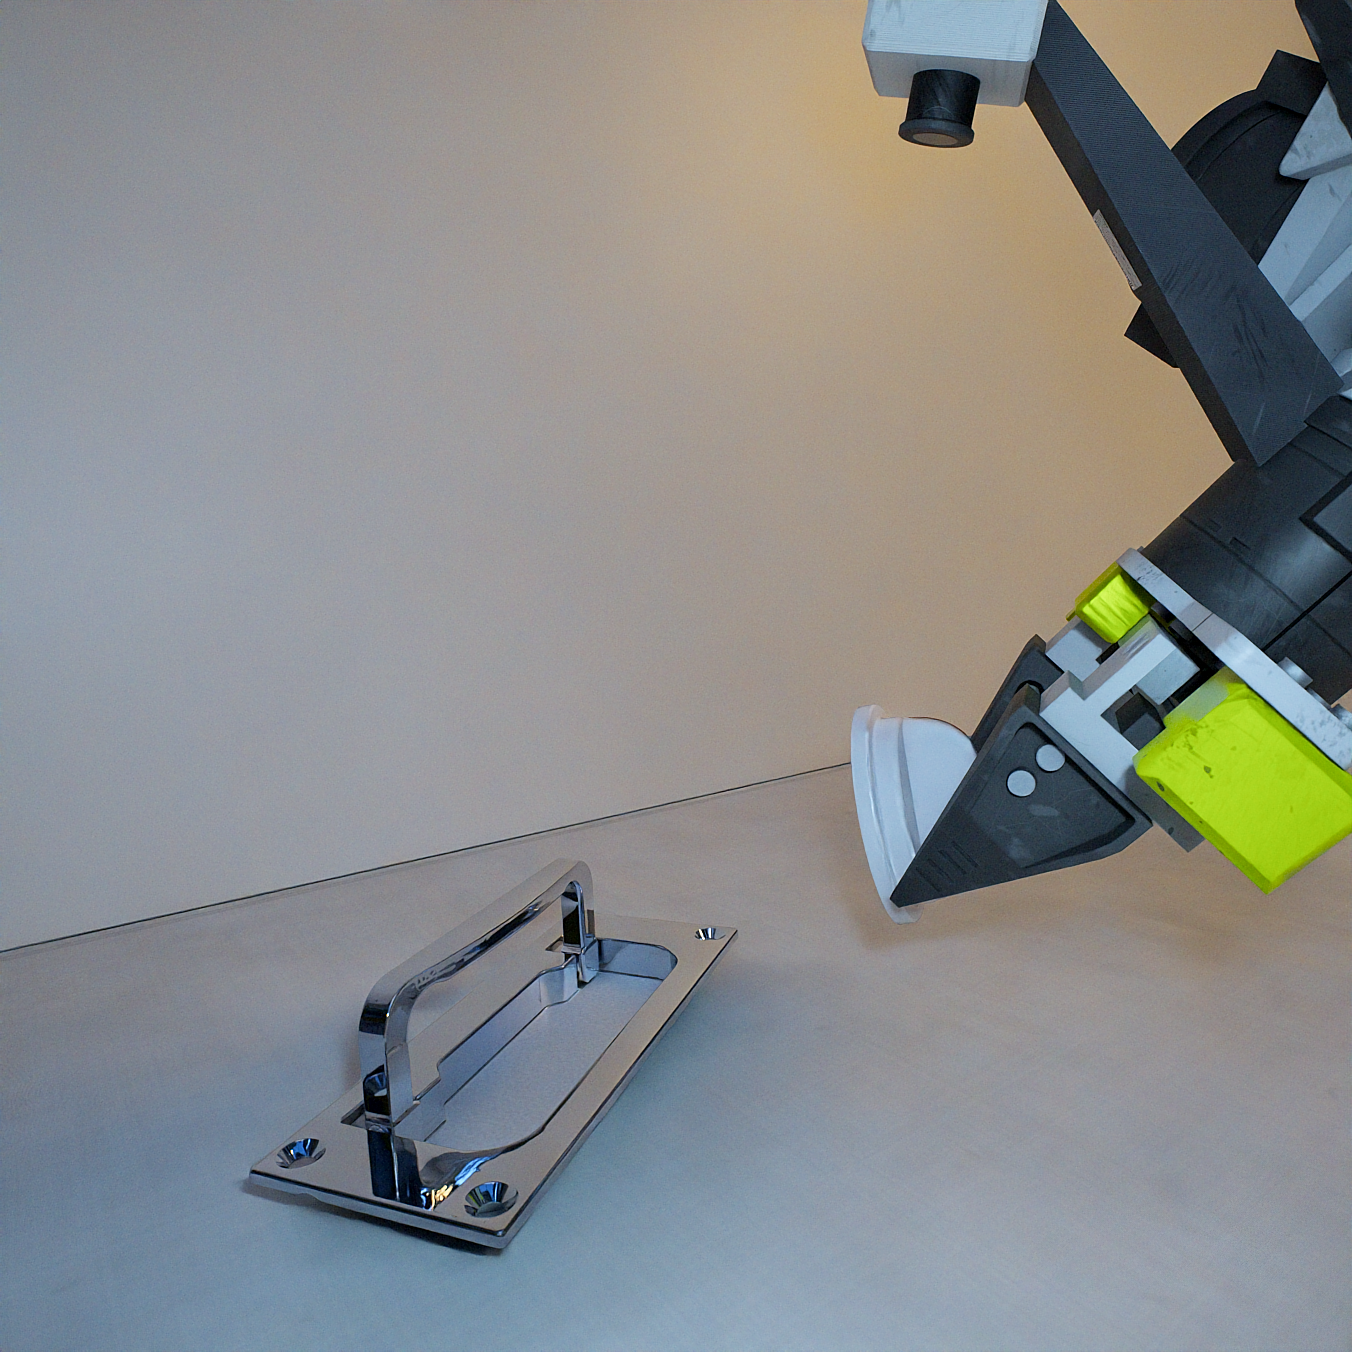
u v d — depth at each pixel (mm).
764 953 326
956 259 620
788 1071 252
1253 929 328
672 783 523
